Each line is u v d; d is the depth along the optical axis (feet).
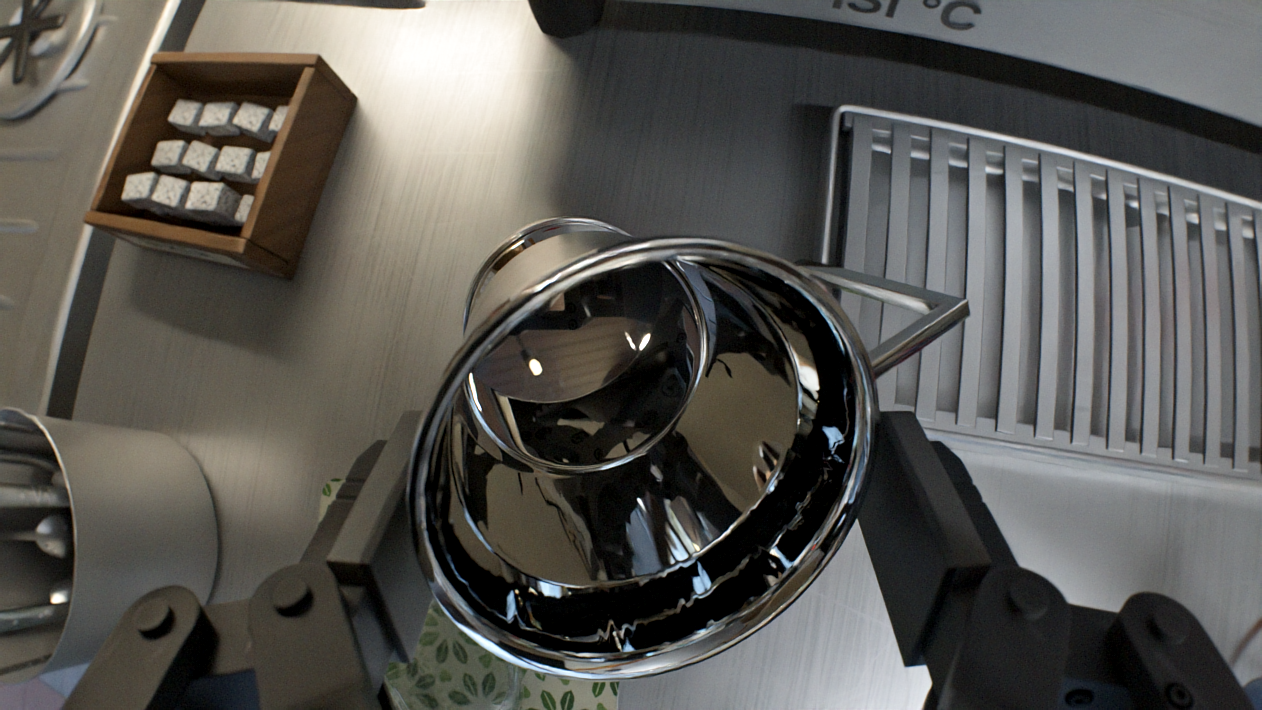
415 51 0.832
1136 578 0.616
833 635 0.651
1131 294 0.659
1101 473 0.641
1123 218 0.614
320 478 0.743
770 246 0.728
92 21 0.955
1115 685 0.198
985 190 0.638
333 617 0.222
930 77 0.741
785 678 0.649
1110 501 0.635
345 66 0.844
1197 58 0.460
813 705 0.640
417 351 0.755
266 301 0.793
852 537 0.666
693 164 0.755
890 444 0.315
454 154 0.794
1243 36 0.414
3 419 0.570
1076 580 0.626
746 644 0.660
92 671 0.189
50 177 0.918
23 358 0.834
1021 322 0.611
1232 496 0.613
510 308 0.245
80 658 0.552
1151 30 0.452
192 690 0.212
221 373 0.785
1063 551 0.633
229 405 0.775
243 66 0.747
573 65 0.797
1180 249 0.600
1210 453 0.562
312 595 0.230
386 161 0.805
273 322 0.787
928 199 0.646
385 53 0.838
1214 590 0.598
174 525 0.666
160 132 0.815
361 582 0.257
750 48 0.774
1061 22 0.485
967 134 0.653
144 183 0.750
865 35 0.760
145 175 0.752
